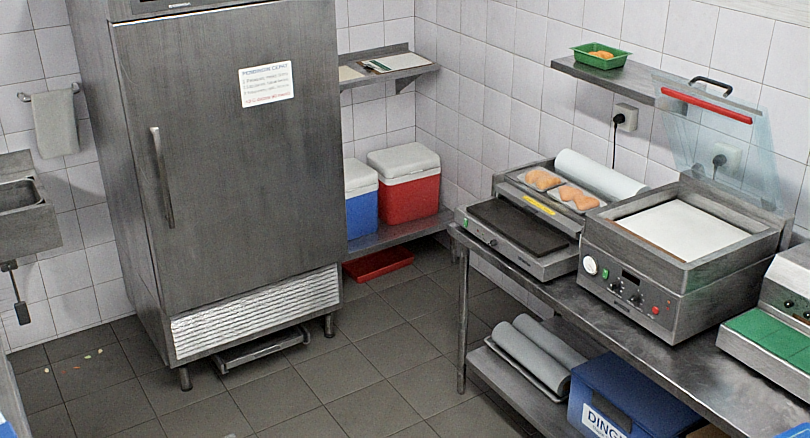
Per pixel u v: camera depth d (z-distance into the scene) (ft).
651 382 8.888
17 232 9.896
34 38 10.325
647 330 7.773
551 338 10.347
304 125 9.953
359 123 13.566
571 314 8.087
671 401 8.608
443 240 14.426
